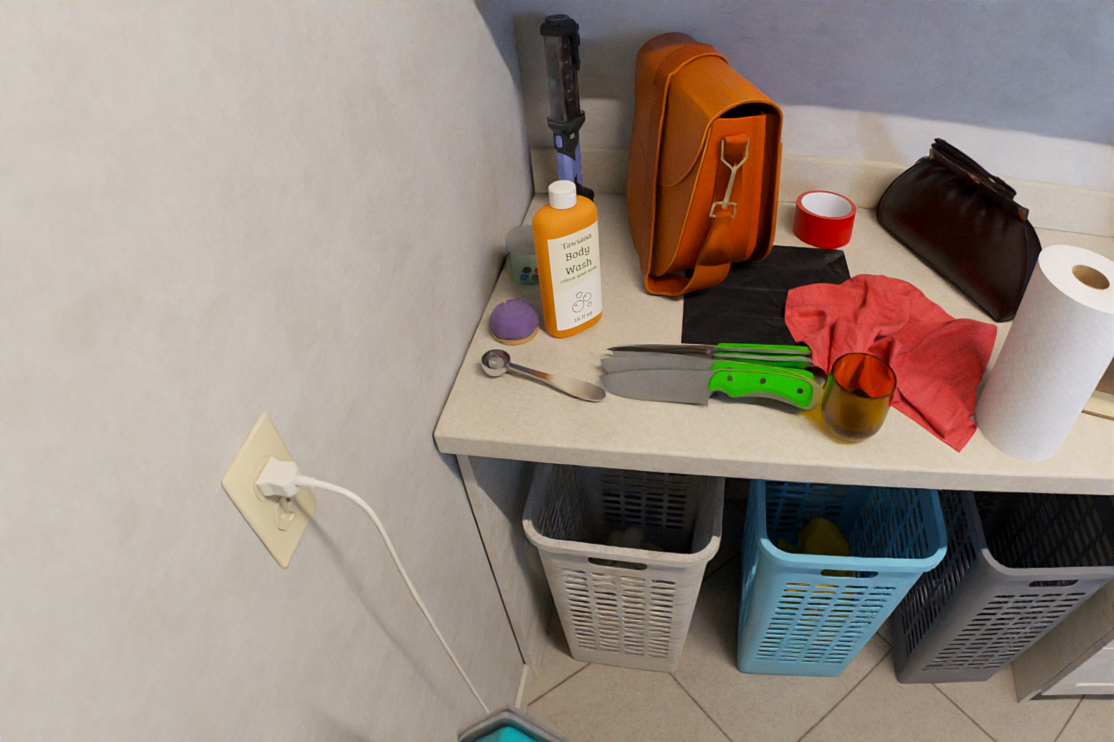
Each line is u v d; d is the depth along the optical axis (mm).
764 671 1398
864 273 975
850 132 1042
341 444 589
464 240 880
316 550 549
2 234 239
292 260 490
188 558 383
